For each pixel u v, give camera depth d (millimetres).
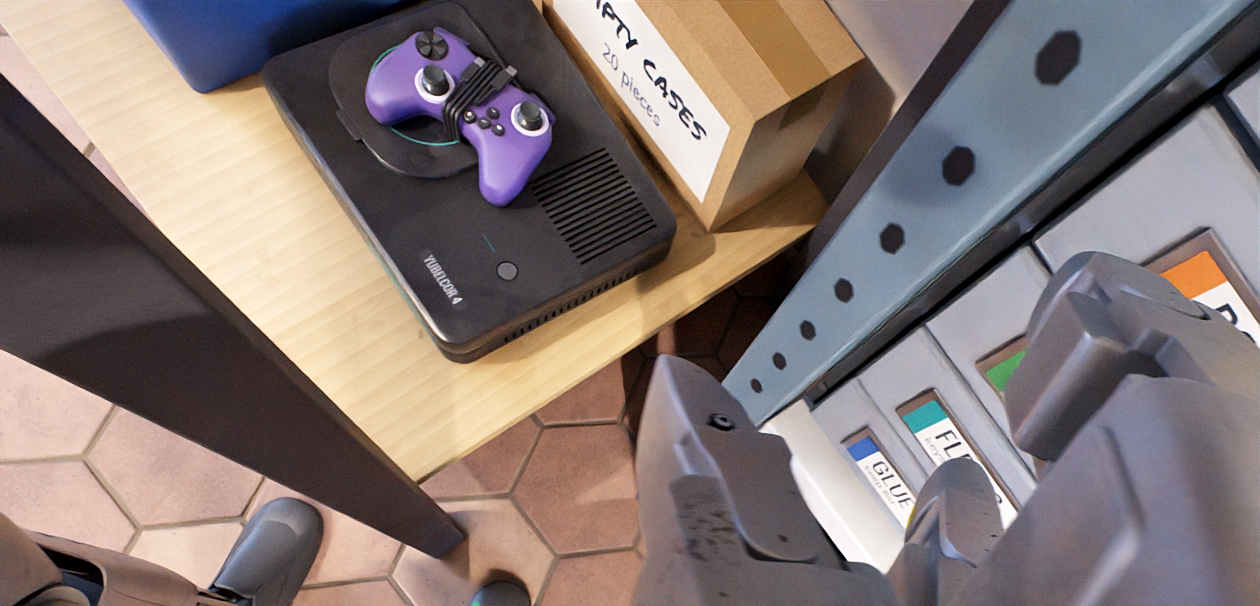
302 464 308
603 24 618
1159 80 163
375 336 608
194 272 201
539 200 611
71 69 576
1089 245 198
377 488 406
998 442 281
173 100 593
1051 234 205
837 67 570
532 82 624
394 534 530
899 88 635
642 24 575
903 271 233
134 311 168
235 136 602
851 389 343
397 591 740
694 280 694
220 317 191
